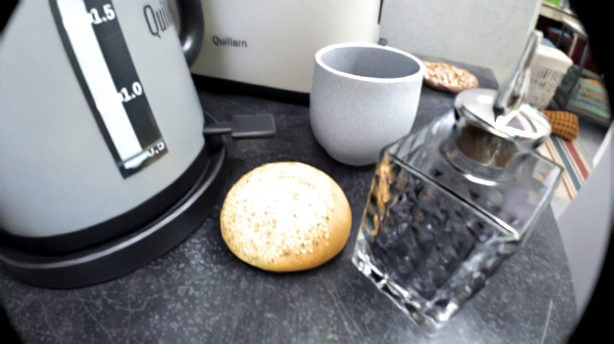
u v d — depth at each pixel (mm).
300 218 138
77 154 113
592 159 1639
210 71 310
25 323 119
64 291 136
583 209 581
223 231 150
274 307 136
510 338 120
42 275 126
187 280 146
